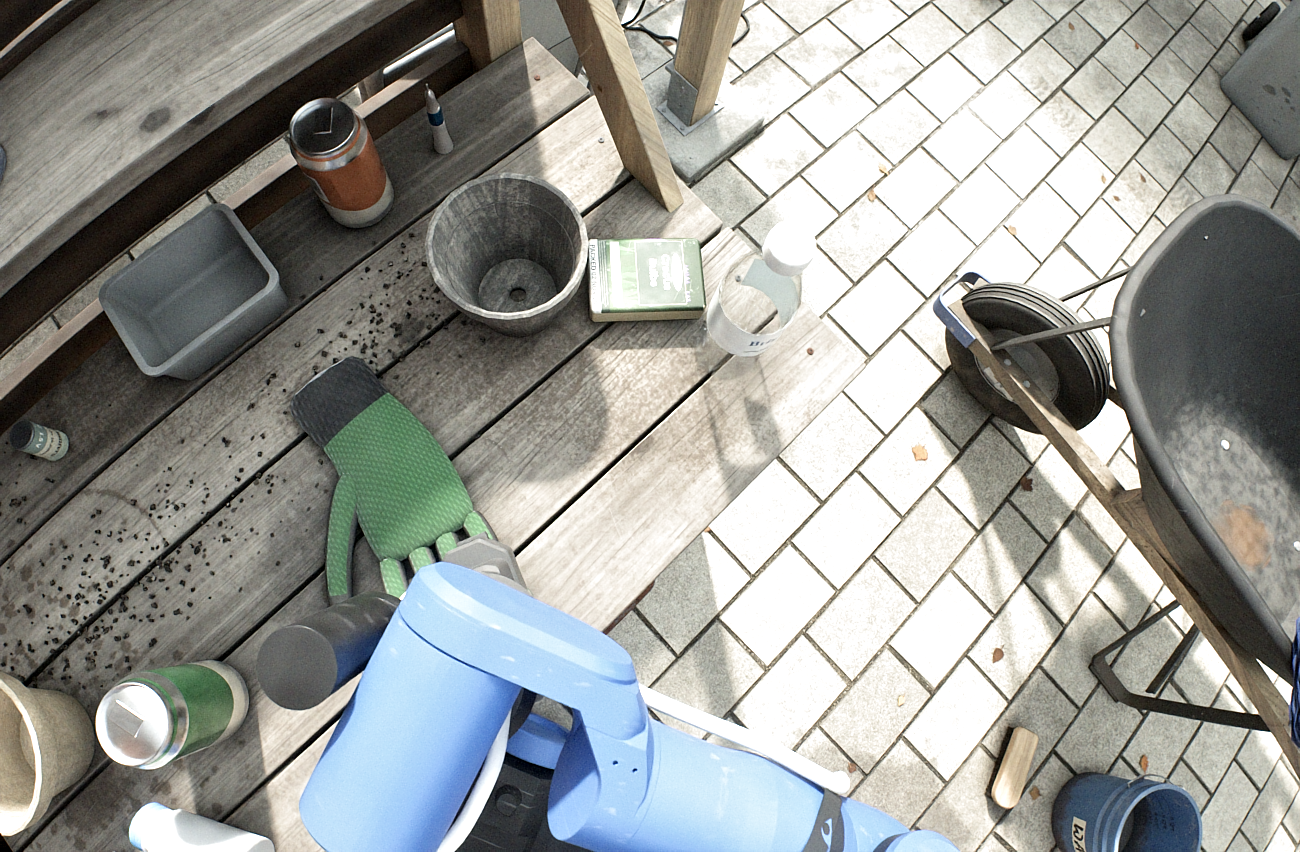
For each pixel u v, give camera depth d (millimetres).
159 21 387
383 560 543
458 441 592
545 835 1162
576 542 582
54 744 415
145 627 520
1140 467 1077
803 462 1574
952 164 1849
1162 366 1162
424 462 562
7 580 511
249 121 572
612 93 600
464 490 565
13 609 506
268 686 254
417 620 266
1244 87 2030
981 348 1461
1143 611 1580
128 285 543
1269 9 2048
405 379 600
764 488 1547
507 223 591
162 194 556
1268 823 1474
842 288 1705
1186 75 2101
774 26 1901
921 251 1762
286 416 579
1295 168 2075
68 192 351
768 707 1428
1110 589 1585
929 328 1706
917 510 1578
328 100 530
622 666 292
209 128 387
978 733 1462
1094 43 2070
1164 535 1130
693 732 1396
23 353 1416
